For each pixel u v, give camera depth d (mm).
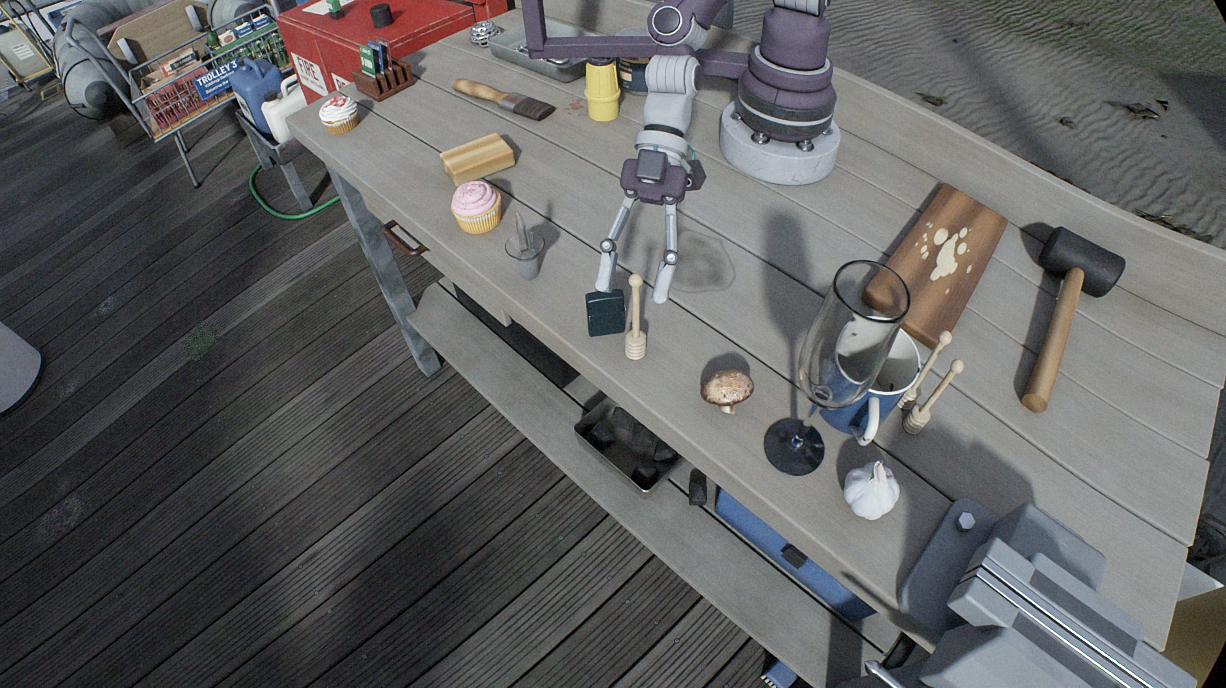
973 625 293
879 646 851
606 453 1152
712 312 602
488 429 1507
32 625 1184
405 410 1565
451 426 1521
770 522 487
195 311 1891
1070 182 3332
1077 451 448
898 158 751
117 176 2680
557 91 913
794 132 673
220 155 2587
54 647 1147
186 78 2235
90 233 2348
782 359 558
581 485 1118
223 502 1413
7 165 3102
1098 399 479
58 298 2059
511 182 766
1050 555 332
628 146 797
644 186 477
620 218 493
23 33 3850
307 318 1809
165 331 1845
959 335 552
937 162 701
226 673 1116
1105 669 246
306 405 1597
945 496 452
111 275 2107
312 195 2237
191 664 1127
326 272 1935
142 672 1109
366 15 1313
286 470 1469
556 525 1331
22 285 2163
